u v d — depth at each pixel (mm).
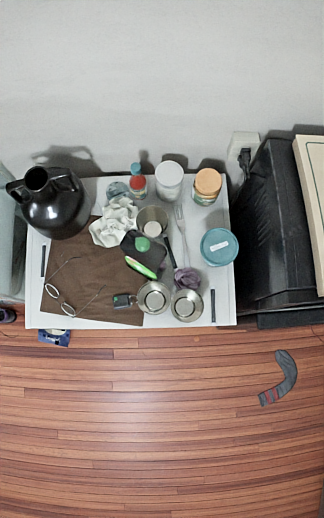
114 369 1778
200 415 1722
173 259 1019
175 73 654
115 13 484
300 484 1612
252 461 1658
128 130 874
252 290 1056
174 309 974
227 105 767
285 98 724
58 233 930
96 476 1651
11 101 701
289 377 1744
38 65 597
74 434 1704
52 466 1661
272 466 1647
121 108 775
